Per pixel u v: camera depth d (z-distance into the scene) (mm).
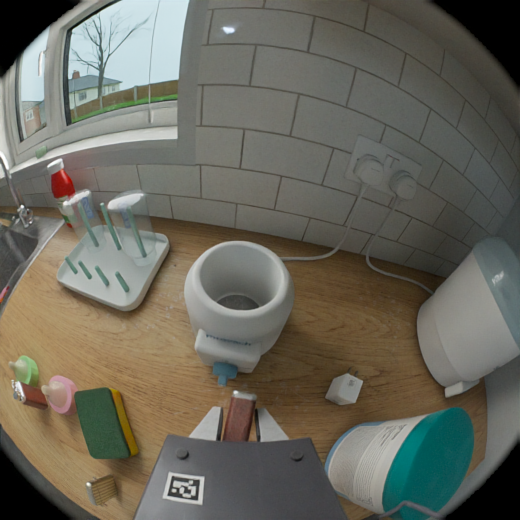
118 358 213
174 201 389
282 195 354
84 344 208
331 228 392
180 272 331
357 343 281
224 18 117
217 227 423
